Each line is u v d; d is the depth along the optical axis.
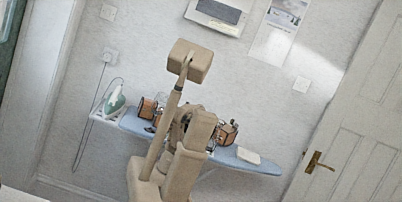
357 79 2.518
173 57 2.005
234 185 2.934
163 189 2.167
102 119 2.449
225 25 2.528
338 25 2.583
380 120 2.573
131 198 2.182
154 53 2.690
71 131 2.875
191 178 2.132
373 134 2.601
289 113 2.762
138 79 2.745
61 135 2.887
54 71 2.500
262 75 2.697
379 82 2.524
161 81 2.741
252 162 2.577
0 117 2.584
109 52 2.667
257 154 2.694
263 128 2.801
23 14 2.395
